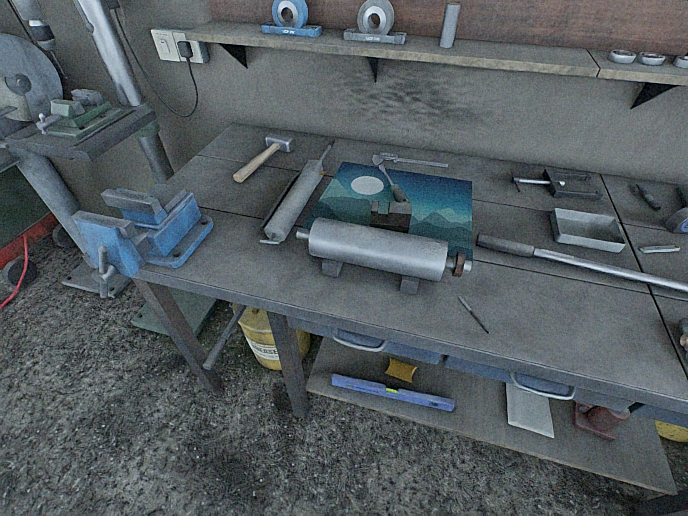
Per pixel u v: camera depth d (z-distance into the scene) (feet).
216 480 4.146
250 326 4.292
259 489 4.084
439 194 3.335
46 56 4.102
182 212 2.729
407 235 2.396
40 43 3.095
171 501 3.999
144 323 5.509
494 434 3.831
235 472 4.205
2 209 5.413
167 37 3.739
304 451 4.368
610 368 2.097
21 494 4.040
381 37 2.983
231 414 4.679
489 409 4.020
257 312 4.138
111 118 3.648
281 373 5.089
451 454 4.351
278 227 2.733
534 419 3.926
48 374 5.064
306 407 4.510
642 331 2.280
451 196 3.313
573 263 2.627
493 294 2.490
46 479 4.146
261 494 4.050
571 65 2.614
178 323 3.718
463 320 2.334
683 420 2.380
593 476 4.190
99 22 3.477
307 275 2.609
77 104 3.375
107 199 2.430
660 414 2.404
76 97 3.583
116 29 3.658
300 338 4.770
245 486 4.104
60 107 3.357
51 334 5.530
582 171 3.638
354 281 2.570
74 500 4.002
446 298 2.463
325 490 4.080
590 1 2.701
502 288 2.529
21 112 4.012
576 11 2.764
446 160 3.780
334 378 4.097
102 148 3.349
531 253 2.679
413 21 3.107
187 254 2.711
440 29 3.093
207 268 2.655
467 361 2.603
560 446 3.749
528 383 2.584
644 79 2.543
